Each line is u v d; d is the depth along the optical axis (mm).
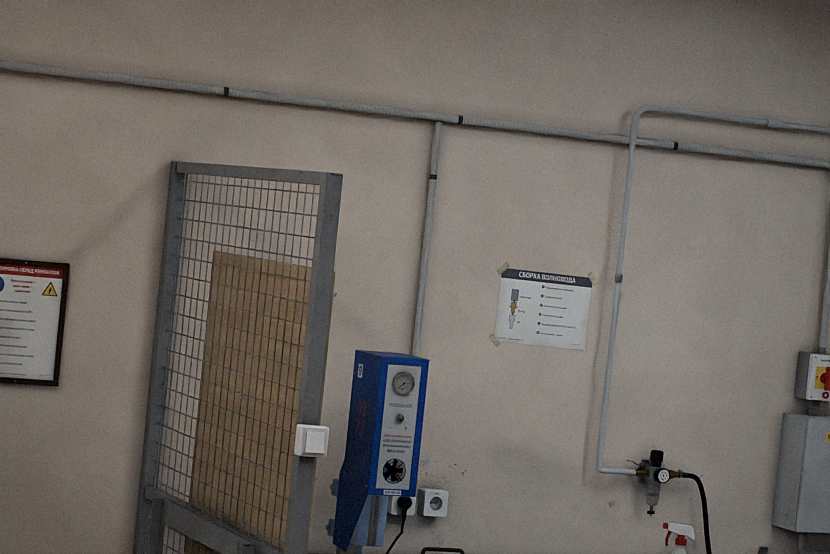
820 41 7146
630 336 6960
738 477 7143
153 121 6334
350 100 6554
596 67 6851
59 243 6256
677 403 7040
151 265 6361
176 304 6397
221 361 5973
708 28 6989
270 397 5565
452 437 6754
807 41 7128
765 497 7187
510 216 6776
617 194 6908
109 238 6309
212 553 5922
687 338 7037
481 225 6741
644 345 6981
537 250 6818
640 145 6927
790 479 7124
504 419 6816
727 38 7017
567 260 6859
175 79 6350
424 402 6210
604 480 6961
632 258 6944
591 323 6905
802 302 7188
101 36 6260
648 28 6909
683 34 6957
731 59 7027
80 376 6305
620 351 6950
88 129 6264
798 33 7113
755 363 7138
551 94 6799
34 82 6197
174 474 6170
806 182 7163
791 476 7121
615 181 6903
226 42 6399
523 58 6756
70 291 6277
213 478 5959
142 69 6311
